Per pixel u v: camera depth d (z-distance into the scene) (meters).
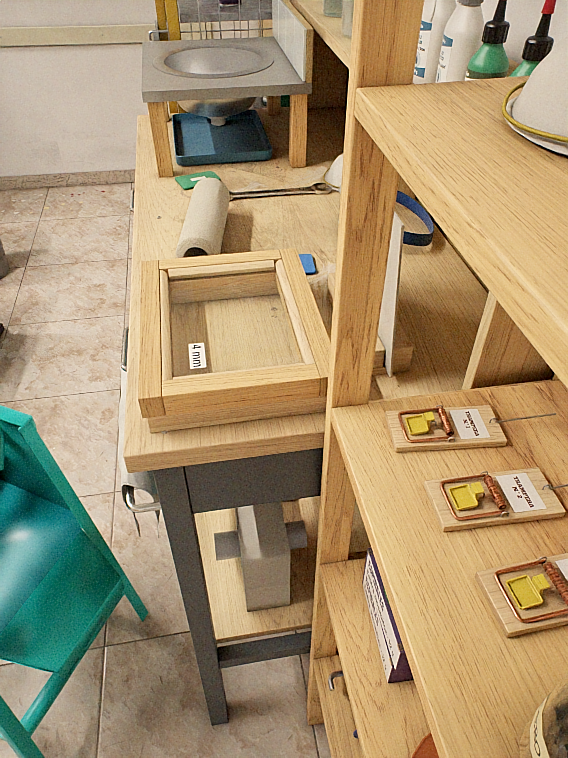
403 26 0.370
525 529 0.483
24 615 0.982
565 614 0.422
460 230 0.259
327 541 0.756
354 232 0.461
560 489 0.513
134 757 1.168
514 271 0.220
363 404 0.593
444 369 0.723
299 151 1.166
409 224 1.006
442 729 0.375
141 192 1.105
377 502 0.503
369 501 0.504
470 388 0.656
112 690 1.259
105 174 3.137
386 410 0.586
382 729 0.644
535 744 0.334
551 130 0.301
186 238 0.846
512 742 0.370
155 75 1.117
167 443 0.634
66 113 2.918
